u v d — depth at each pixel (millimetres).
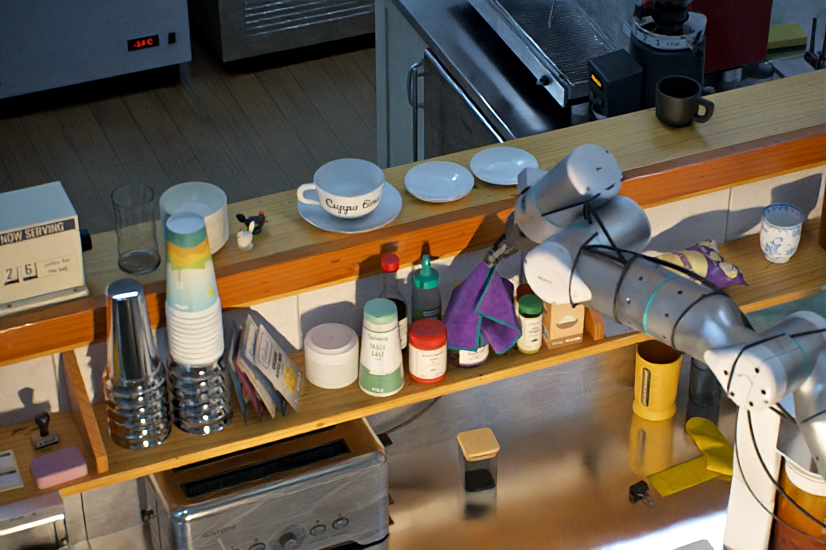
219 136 6378
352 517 3637
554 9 5051
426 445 3913
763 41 4862
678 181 3813
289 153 6314
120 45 6409
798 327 3077
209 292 3358
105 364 3534
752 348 3018
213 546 3530
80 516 3652
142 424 3448
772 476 3211
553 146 3841
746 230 4003
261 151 6318
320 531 3616
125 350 3362
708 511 3790
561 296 3224
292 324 3657
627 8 4766
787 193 3991
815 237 4013
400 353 3582
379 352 3549
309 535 3617
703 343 3071
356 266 3606
